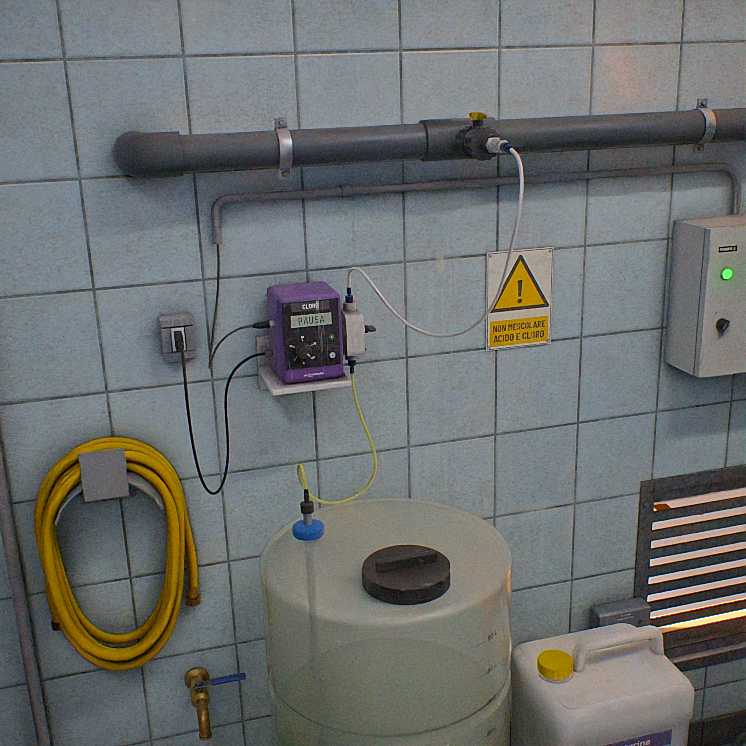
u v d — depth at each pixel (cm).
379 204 181.9
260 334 182.8
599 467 214.8
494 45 179.1
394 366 192.8
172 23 162.0
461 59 178.1
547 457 210.0
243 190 173.7
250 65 167.6
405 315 190.2
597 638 181.2
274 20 166.5
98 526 184.9
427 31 174.7
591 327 203.3
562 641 190.4
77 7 157.1
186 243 173.6
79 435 178.5
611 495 218.1
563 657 180.4
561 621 224.8
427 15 173.9
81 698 194.9
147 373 178.7
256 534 195.2
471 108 181.4
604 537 221.1
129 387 178.5
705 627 240.2
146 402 180.3
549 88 184.7
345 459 195.9
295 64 169.8
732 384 218.5
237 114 169.5
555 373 204.2
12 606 184.7
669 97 192.6
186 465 186.4
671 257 203.9
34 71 158.1
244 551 195.5
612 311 203.6
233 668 203.0
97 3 157.8
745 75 196.0
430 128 168.6
